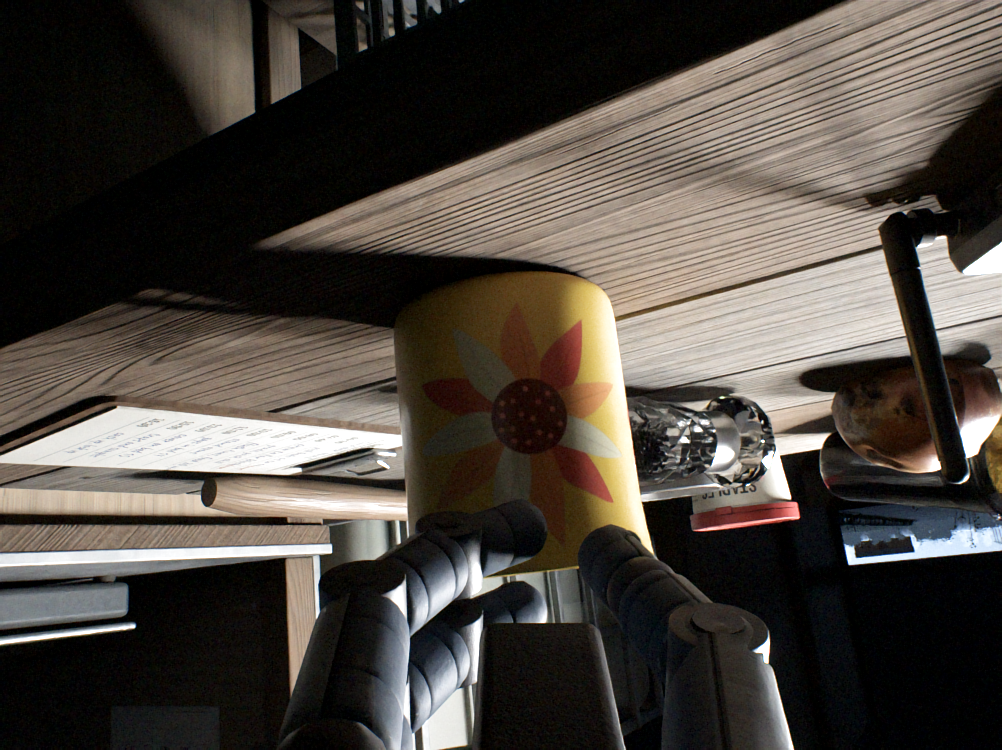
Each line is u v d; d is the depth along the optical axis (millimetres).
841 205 254
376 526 1072
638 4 181
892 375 499
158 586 1074
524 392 259
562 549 246
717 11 171
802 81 184
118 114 867
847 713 3447
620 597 192
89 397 375
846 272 318
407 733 158
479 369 262
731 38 169
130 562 738
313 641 143
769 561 2830
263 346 330
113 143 853
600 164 212
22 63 781
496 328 264
